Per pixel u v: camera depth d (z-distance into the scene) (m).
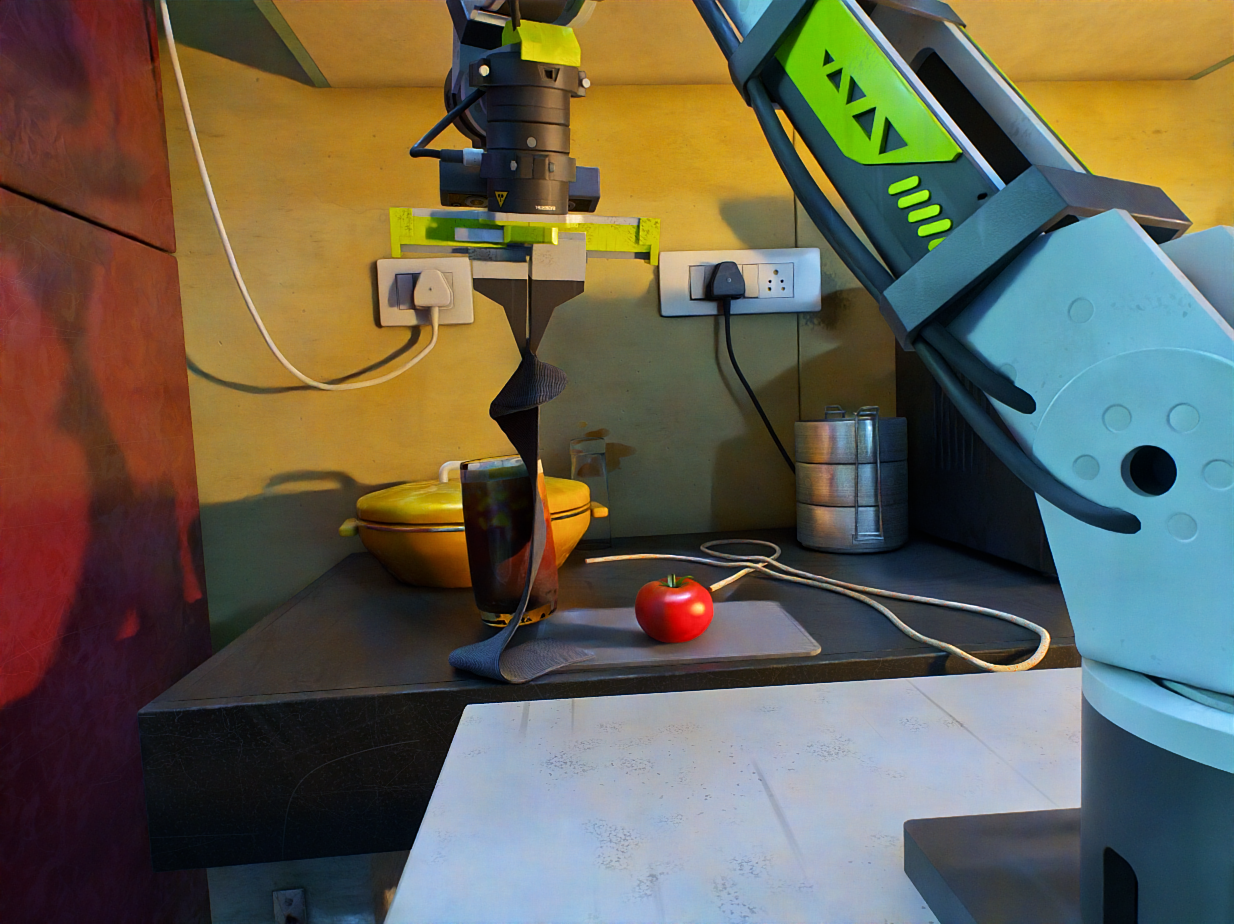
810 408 1.090
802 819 0.287
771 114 0.266
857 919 0.232
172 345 0.895
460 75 0.542
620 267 1.052
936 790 0.304
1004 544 0.775
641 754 0.346
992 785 0.306
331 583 0.864
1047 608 0.649
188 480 0.918
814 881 0.251
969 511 0.838
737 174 1.056
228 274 1.009
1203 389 0.169
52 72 0.698
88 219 0.749
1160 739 0.171
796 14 0.258
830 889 0.246
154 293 0.860
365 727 0.519
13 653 0.611
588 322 1.054
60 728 0.663
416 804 0.526
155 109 0.883
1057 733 0.349
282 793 0.517
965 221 0.212
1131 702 0.178
